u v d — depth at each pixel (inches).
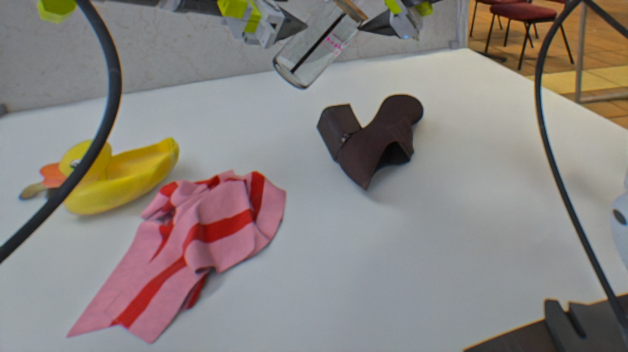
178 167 23.86
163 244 18.29
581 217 19.36
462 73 37.68
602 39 142.40
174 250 17.66
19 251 19.21
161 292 15.80
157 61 35.98
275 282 16.06
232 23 15.47
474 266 16.53
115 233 19.36
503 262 16.76
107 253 18.32
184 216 18.11
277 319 14.76
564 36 113.04
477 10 199.33
